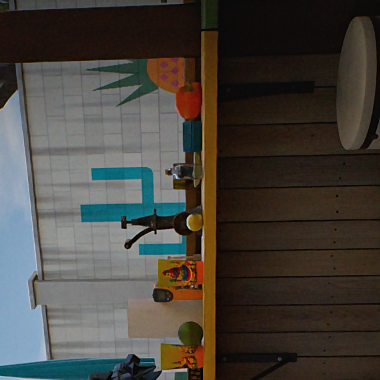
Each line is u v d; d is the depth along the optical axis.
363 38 1.560
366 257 2.242
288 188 2.164
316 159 2.123
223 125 2.105
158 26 1.979
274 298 2.317
